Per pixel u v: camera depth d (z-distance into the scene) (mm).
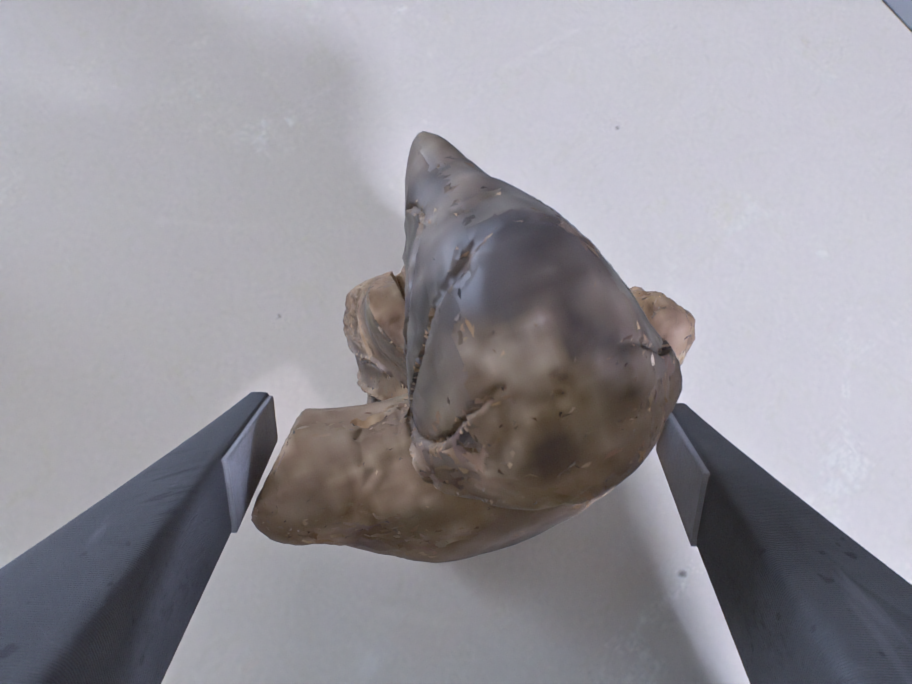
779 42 267
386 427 129
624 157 251
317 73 247
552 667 213
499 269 77
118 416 217
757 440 233
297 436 127
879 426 238
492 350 77
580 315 76
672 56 262
